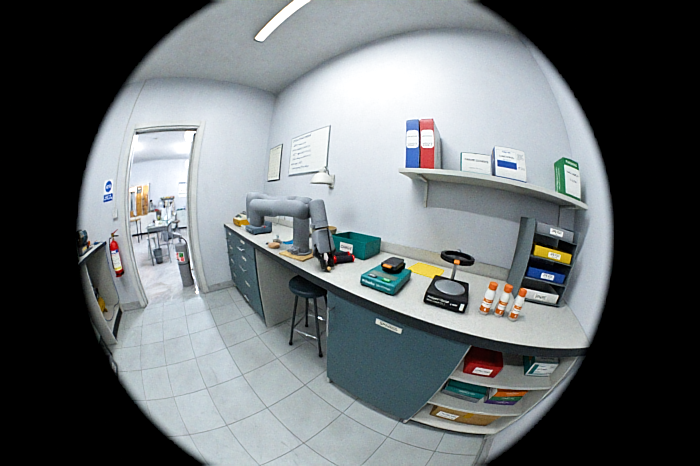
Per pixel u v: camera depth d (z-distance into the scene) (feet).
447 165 2.662
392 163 3.363
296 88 5.065
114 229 1.735
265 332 4.290
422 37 1.914
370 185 3.774
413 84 2.621
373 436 1.520
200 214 5.004
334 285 2.139
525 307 1.246
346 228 4.358
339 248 3.411
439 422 1.376
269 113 6.177
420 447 1.034
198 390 1.573
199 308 4.384
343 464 0.858
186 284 5.363
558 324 0.614
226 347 3.257
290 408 2.078
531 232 1.357
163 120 2.542
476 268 2.486
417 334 1.562
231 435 0.916
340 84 3.804
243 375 2.591
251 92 5.071
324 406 2.263
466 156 1.924
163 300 3.822
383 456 0.999
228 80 3.912
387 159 3.418
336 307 2.285
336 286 2.119
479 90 1.765
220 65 2.764
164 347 2.057
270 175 6.481
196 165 4.385
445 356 1.345
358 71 3.355
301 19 1.722
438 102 2.430
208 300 5.011
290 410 2.027
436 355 1.415
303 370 3.202
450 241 2.837
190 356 2.370
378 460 0.914
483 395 1.104
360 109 3.589
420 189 3.085
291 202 2.350
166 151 10.328
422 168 2.356
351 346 2.214
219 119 4.519
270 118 6.311
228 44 1.867
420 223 3.183
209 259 5.543
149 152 8.194
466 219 2.594
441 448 0.829
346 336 2.247
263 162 6.742
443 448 0.809
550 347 0.447
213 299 5.174
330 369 2.678
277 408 1.999
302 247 3.055
